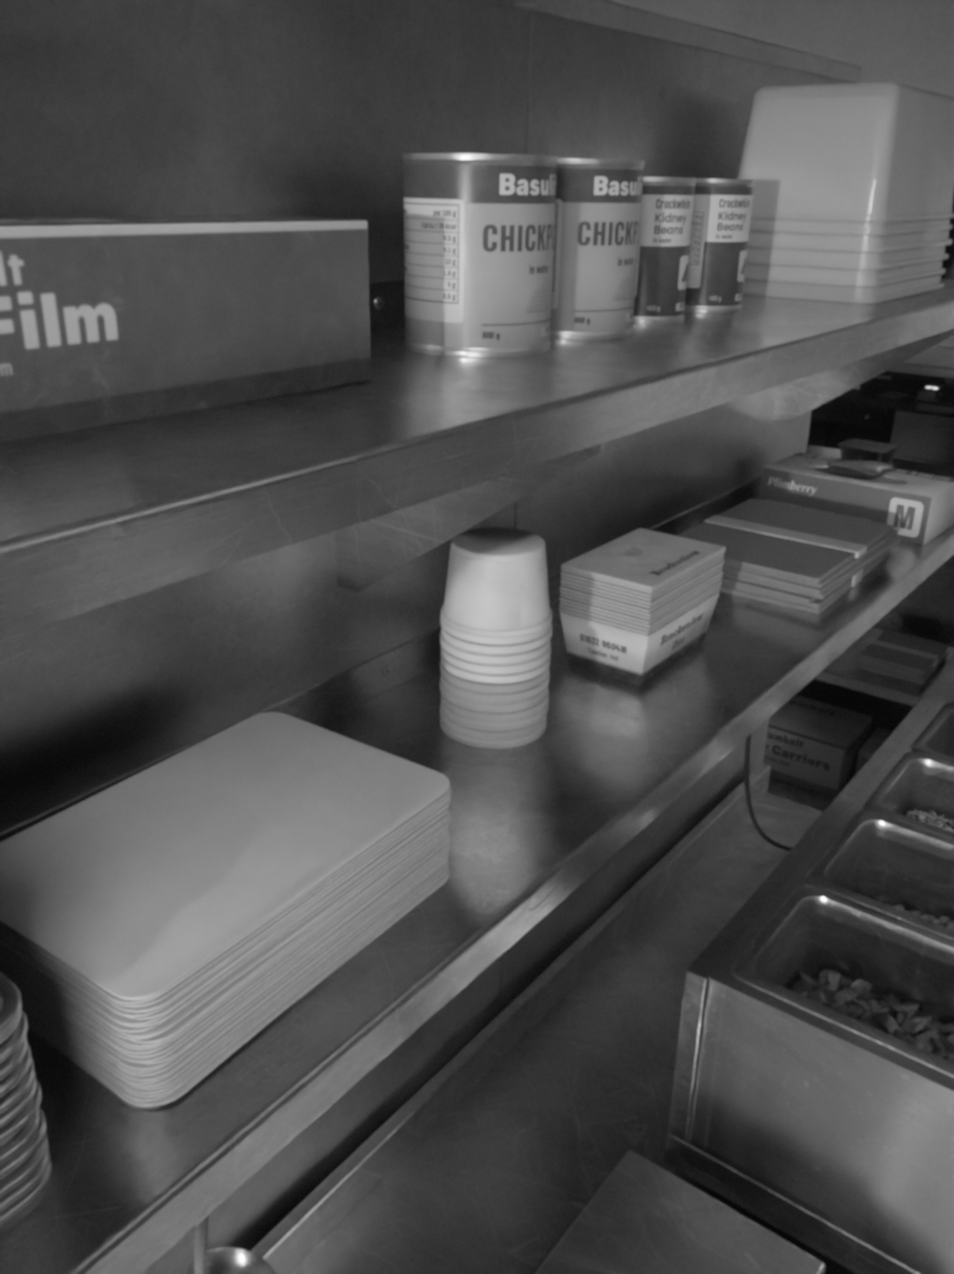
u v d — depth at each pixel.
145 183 0.623
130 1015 0.482
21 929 0.520
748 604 1.125
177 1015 0.498
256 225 0.512
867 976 1.068
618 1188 0.979
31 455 0.429
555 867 0.688
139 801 0.628
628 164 0.735
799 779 3.265
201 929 0.522
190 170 0.644
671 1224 0.946
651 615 0.903
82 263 0.449
